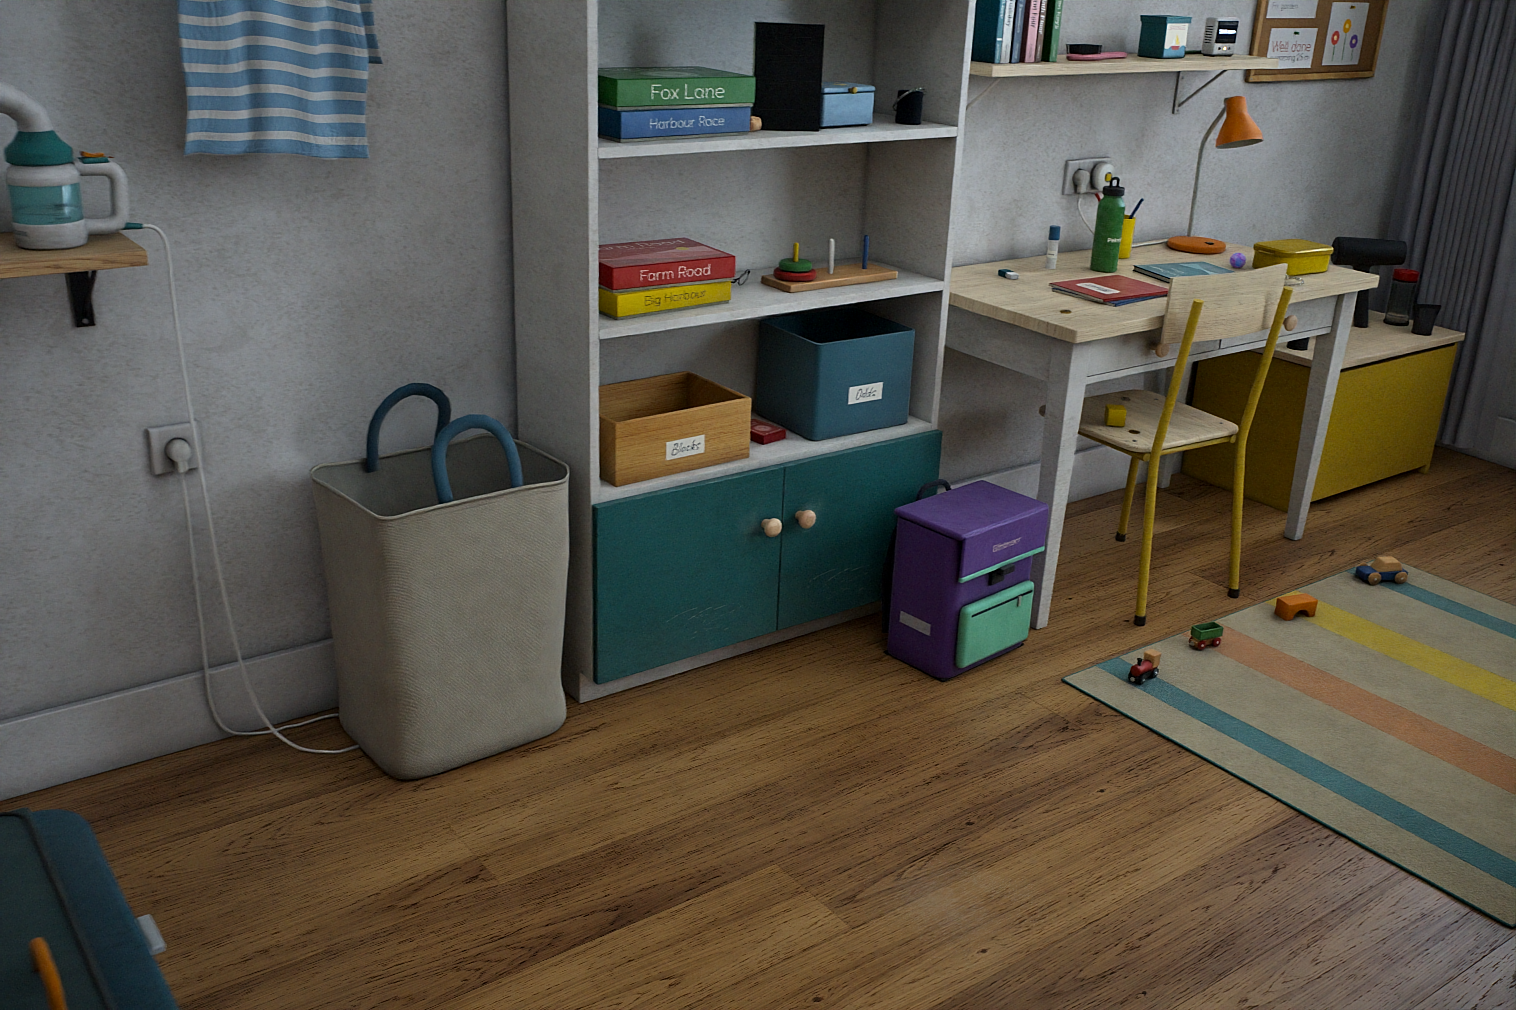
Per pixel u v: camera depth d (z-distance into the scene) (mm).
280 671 2543
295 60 2131
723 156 2727
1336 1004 1991
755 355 2934
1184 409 3259
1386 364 3743
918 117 2705
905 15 2767
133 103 2114
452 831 2291
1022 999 1976
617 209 2626
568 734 2581
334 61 2188
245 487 2411
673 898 2154
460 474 2601
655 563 2593
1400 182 4094
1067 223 3418
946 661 2803
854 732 2625
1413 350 3779
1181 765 2562
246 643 2506
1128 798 2456
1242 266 3360
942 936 2095
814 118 2554
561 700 2573
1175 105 3503
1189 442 3065
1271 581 3333
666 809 2372
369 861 2210
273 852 2222
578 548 2559
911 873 2234
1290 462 3708
